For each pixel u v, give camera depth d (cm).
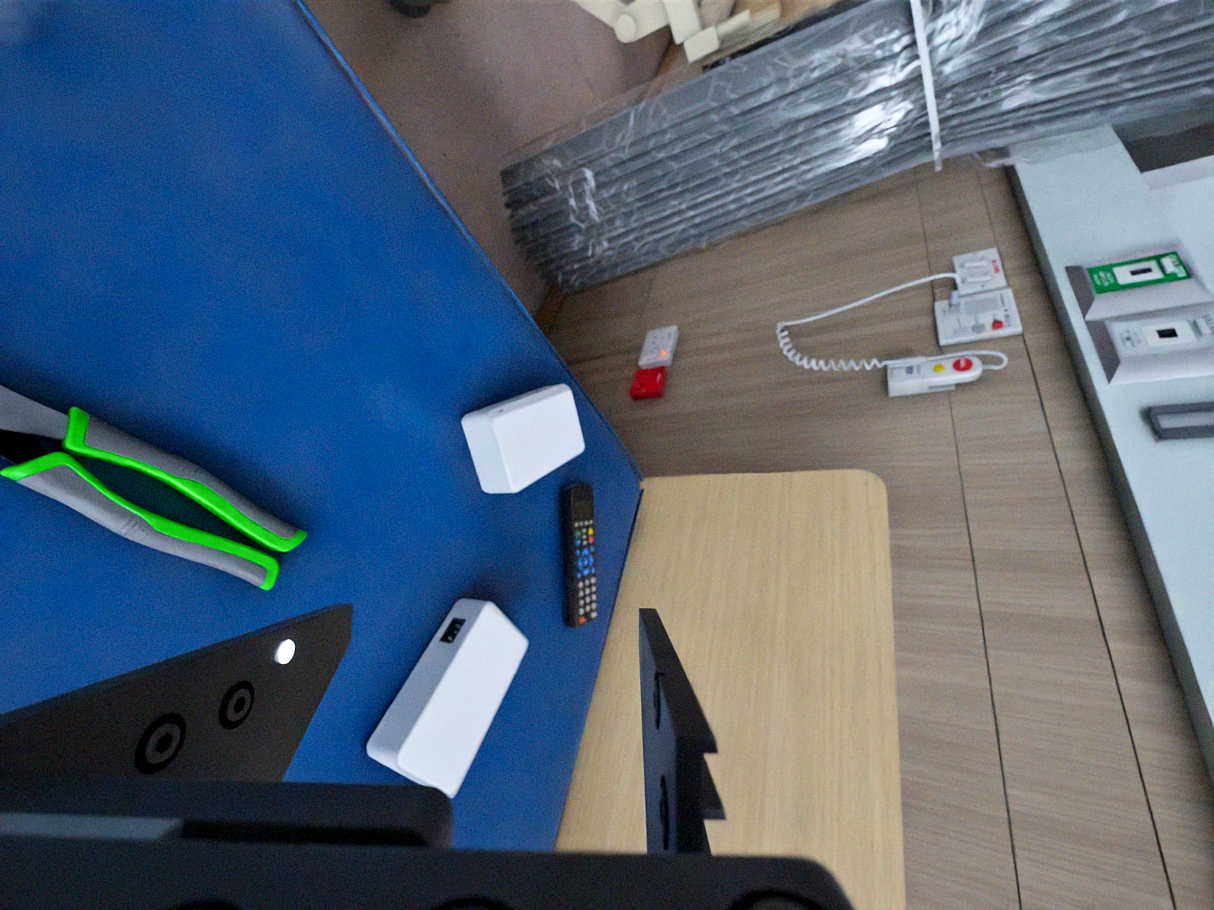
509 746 47.0
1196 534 54.2
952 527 70.3
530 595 51.0
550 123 184.5
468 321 45.1
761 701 57.9
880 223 115.3
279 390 30.7
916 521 73.1
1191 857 44.4
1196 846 44.6
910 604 67.2
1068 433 70.1
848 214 122.9
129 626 24.0
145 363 25.2
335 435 33.6
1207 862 43.8
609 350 138.1
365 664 34.9
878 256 109.3
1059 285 79.9
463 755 37.2
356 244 36.0
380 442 36.5
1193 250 87.6
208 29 28.4
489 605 40.5
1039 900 47.2
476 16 151.9
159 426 25.5
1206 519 54.6
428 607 39.7
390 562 36.8
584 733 65.5
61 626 22.0
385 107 121.6
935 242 103.6
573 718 56.1
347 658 33.7
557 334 157.4
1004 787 53.0
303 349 32.1
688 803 5.3
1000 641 60.2
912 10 68.9
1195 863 44.1
